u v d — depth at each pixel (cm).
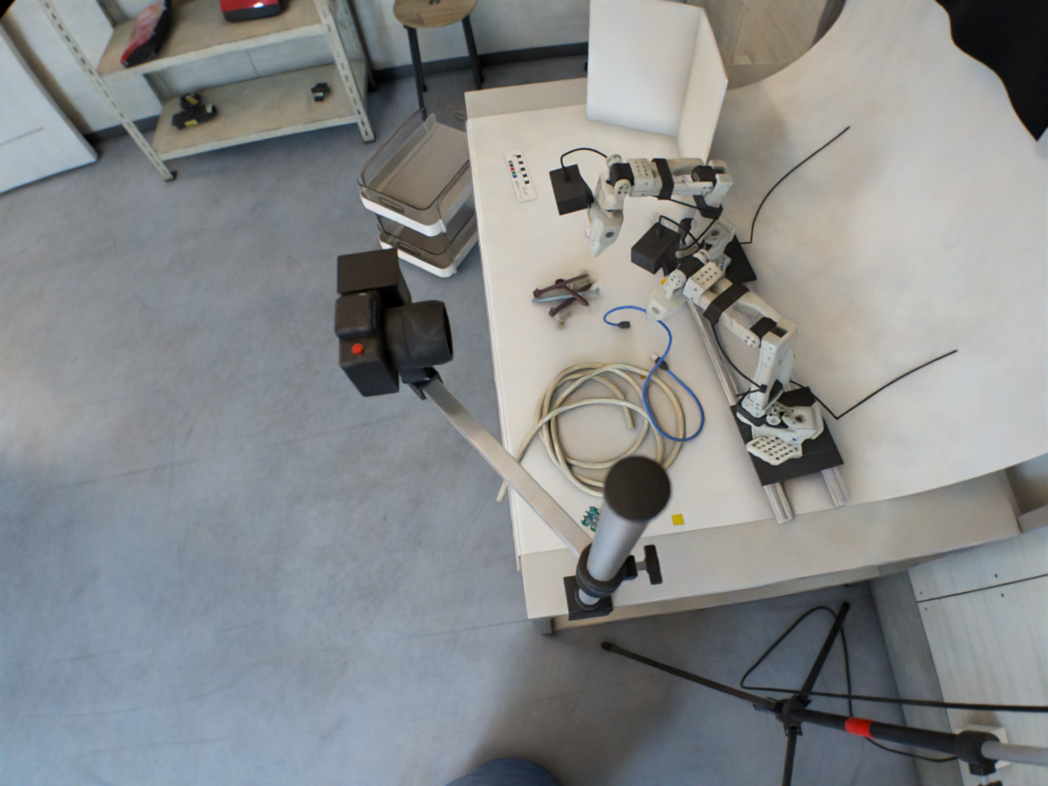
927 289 97.6
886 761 137.9
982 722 110.5
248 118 214.8
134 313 199.4
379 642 154.9
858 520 92.4
